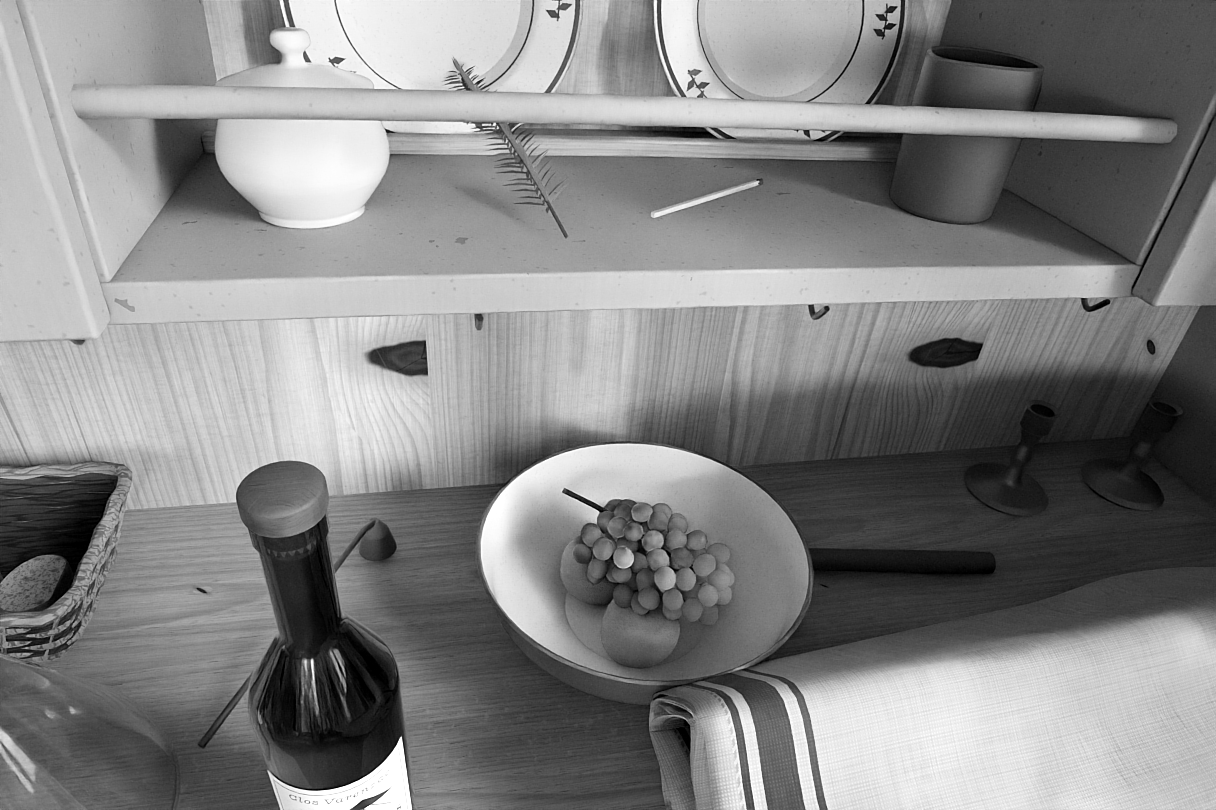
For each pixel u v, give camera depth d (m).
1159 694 0.498
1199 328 0.866
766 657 0.545
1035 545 0.786
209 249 0.383
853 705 0.453
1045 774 0.462
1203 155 0.419
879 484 0.850
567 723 0.583
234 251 0.383
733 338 0.759
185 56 0.470
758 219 0.475
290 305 0.370
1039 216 0.524
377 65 0.527
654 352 0.750
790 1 0.574
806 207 0.500
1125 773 0.468
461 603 0.670
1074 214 0.506
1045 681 0.483
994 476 0.853
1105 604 0.577
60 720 0.550
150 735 0.547
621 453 0.738
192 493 0.735
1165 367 0.909
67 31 0.313
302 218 0.406
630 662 0.603
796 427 0.843
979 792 0.452
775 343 0.773
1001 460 0.904
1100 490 0.860
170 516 0.728
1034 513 0.822
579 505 0.733
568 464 0.722
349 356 0.687
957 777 0.454
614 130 0.616
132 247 0.374
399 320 0.677
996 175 0.478
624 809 0.531
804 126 0.387
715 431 0.823
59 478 0.661
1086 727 0.480
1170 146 0.435
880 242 0.459
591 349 0.734
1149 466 0.917
